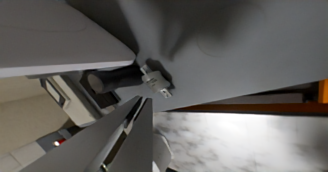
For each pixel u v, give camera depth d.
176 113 0.246
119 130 0.061
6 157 0.850
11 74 0.064
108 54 0.109
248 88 0.101
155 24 0.120
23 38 0.067
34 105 1.083
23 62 0.065
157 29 0.121
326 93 0.440
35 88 0.950
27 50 0.067
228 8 0.083
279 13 0.072
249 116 0.163
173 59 0.128
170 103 0.166
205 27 0.097
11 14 0.076
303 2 0.065
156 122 0.307
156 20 0.117
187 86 0.136
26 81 0.786
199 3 0.091
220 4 0.085
